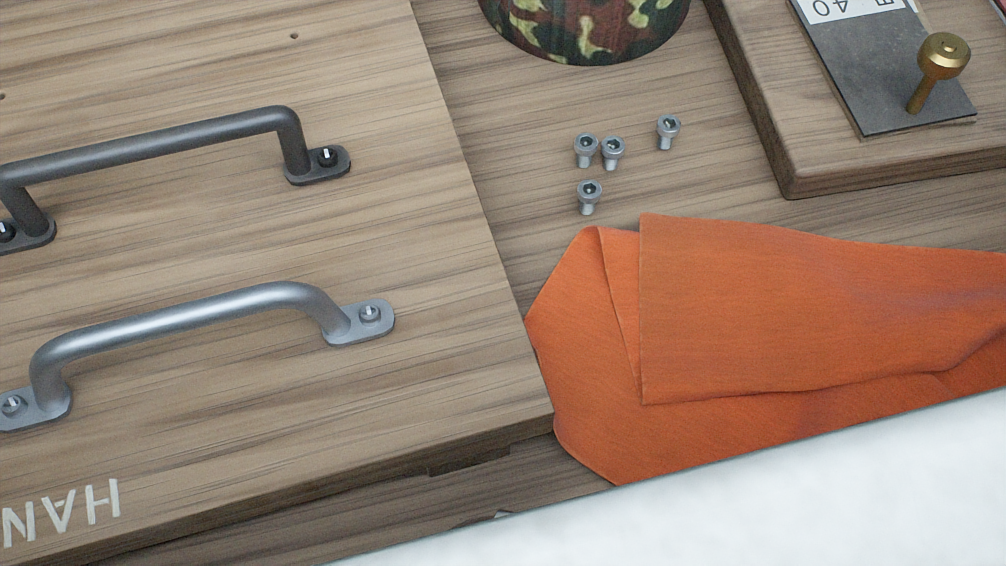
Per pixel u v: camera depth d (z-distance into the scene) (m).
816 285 0.365
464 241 0.353
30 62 0.393
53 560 0.300
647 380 0.352
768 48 0.416
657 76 0.434
